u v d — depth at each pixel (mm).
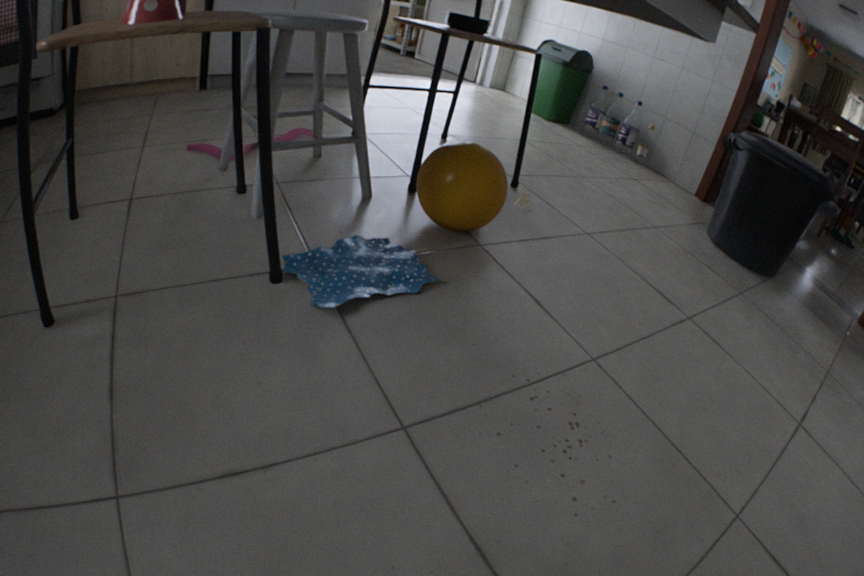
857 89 4831
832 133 2292
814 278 1600
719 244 1477
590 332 864
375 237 980
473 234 1090
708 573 454
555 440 624
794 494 581
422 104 2148
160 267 731
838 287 1634
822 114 2182
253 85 1922
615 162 2098
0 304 523
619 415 690
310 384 613
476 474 552
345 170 1252
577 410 683
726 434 691
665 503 553
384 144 1508
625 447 634
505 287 929
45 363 482
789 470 630
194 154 1163
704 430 691
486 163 953
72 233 738
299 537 427
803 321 1179
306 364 642
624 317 937
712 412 735
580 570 454
